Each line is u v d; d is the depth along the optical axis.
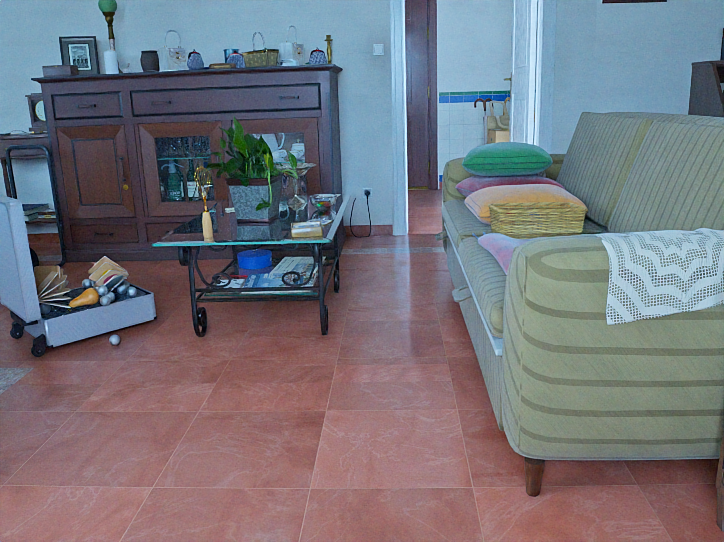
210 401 2.018
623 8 3.894
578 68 4.002
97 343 2.540
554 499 1.471
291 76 3.552
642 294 1.285
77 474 1.631
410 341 2.459
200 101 3.611
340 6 3.964
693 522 1.368
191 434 1.819
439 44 5.994
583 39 3.954
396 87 4.072
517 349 1.359
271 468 1.639
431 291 3.074
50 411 1.977
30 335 2.651
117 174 3.756
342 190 4.276
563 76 4.019
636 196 2.046
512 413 1.408
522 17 4.394
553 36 3.942
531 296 1.310
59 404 2.023
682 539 1.317
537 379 1.352
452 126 6.191
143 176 3.743
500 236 1.872
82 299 2.535
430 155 6.275
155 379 2.191
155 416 1.930
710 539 1.312
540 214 2.036
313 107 3.596
